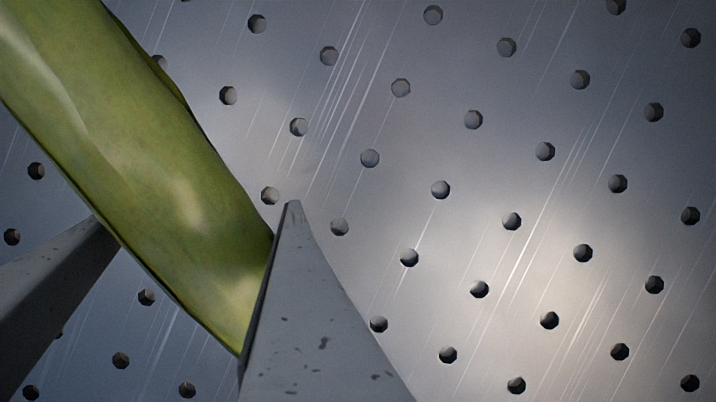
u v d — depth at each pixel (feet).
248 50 1.168
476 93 1.152
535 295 1.188
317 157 1.183
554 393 1.208
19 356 0.363
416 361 1.217
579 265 1.177
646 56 1.127
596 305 1.184
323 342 0.318
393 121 1.167
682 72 1.126
